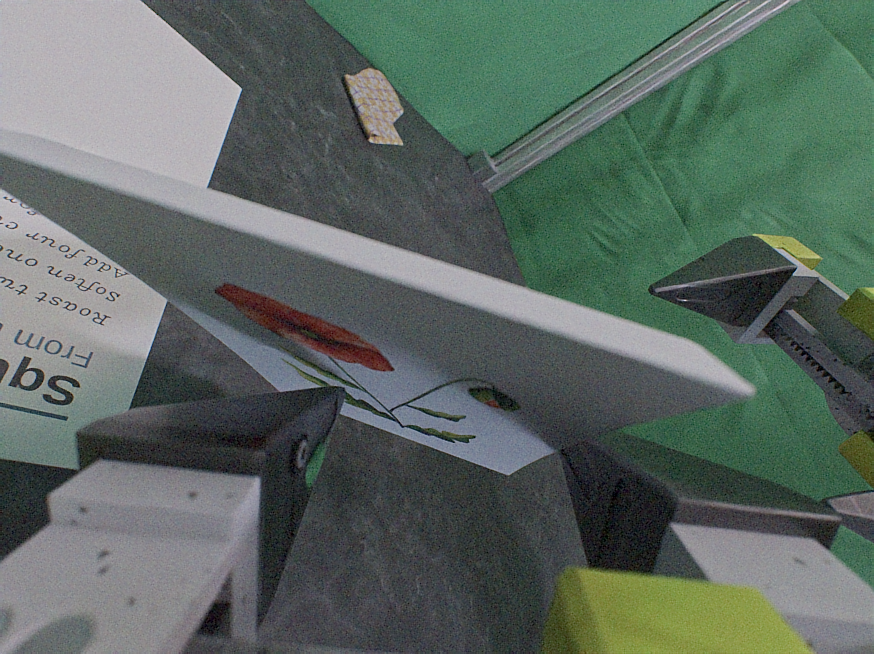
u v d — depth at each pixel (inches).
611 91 27.31
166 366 7.41
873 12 21.93
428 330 2.28
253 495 2.31
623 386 2.03
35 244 6.49
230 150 10.91
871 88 21.44
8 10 7.59
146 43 9.95
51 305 6.34
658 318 25.18
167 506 2.07
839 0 22.80
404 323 2.31
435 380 3.45
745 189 23.75
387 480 10.77
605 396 2.29
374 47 21.47
